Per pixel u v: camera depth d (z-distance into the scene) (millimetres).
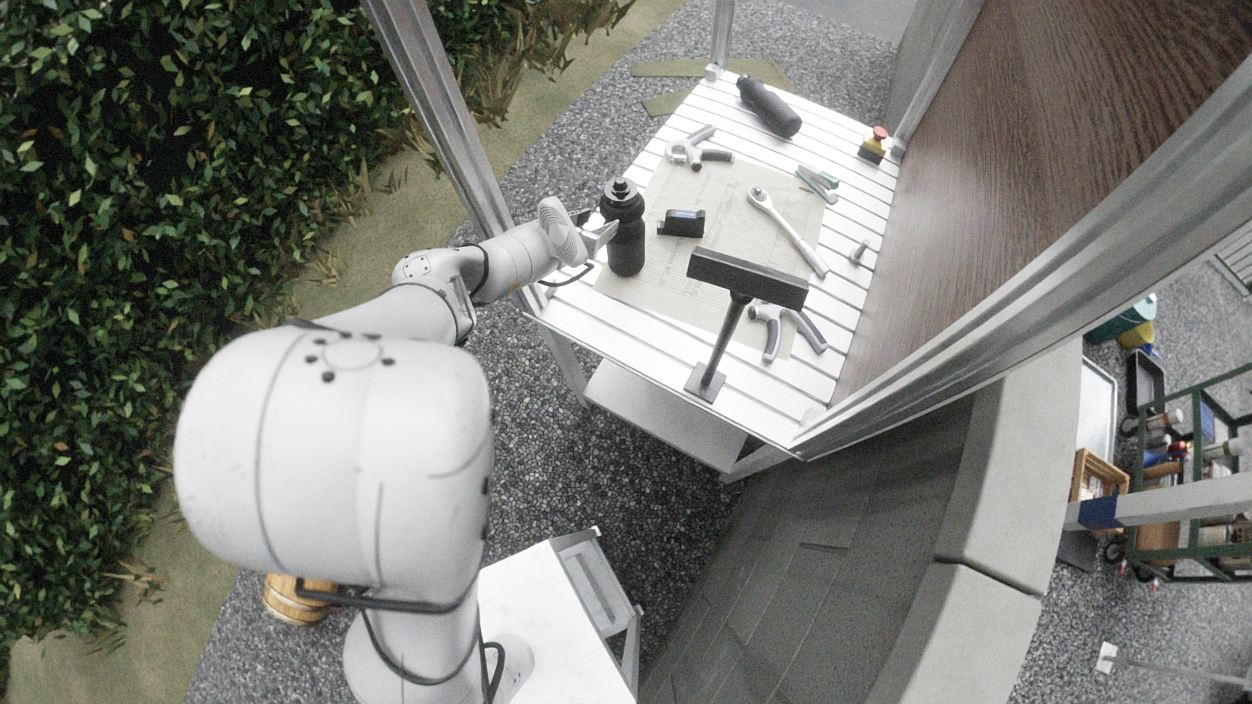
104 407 1169
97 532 1131
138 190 1098
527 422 1546
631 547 1366
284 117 1540
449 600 130
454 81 375
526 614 618
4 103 440
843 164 953
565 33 2257
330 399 106
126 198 1060
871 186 925
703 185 937
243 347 108
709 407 751
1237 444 645
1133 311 1194
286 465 95
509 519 1418
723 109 1040
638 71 2281
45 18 466
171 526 1357
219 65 1127
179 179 1258
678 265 859
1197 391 885
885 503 449
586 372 1606
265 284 1799
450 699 188
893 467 476
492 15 2354
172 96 966
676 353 791
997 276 315
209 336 1588
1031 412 295
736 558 998
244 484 90
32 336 750
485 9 2237
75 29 539
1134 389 1329
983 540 261
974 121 486
